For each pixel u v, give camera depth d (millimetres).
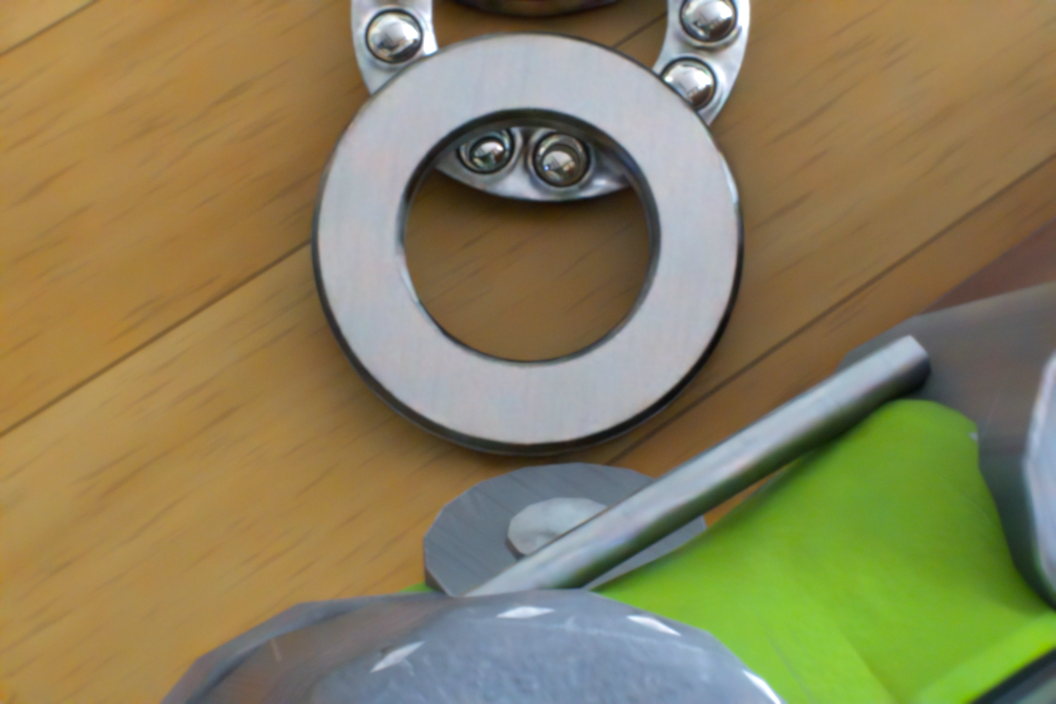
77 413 208
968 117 221
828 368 209
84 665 197
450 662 56
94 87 224
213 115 223
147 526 203
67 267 215
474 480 204
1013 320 73
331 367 210
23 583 201
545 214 217
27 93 224
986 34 225
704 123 208
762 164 219
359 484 204
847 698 65
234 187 219
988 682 65
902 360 75
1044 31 225
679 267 205
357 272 204
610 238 216
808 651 66
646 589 68
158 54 226
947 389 73
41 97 224
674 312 204
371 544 202
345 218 205
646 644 58
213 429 207
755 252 215
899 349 75
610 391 202
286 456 206
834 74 224
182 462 206
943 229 215
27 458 206
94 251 216
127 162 220
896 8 227
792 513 70
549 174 212
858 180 218
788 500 71
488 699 56
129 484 205
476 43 209
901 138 220
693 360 203
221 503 204
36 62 226
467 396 202
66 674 197
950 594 67
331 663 57
